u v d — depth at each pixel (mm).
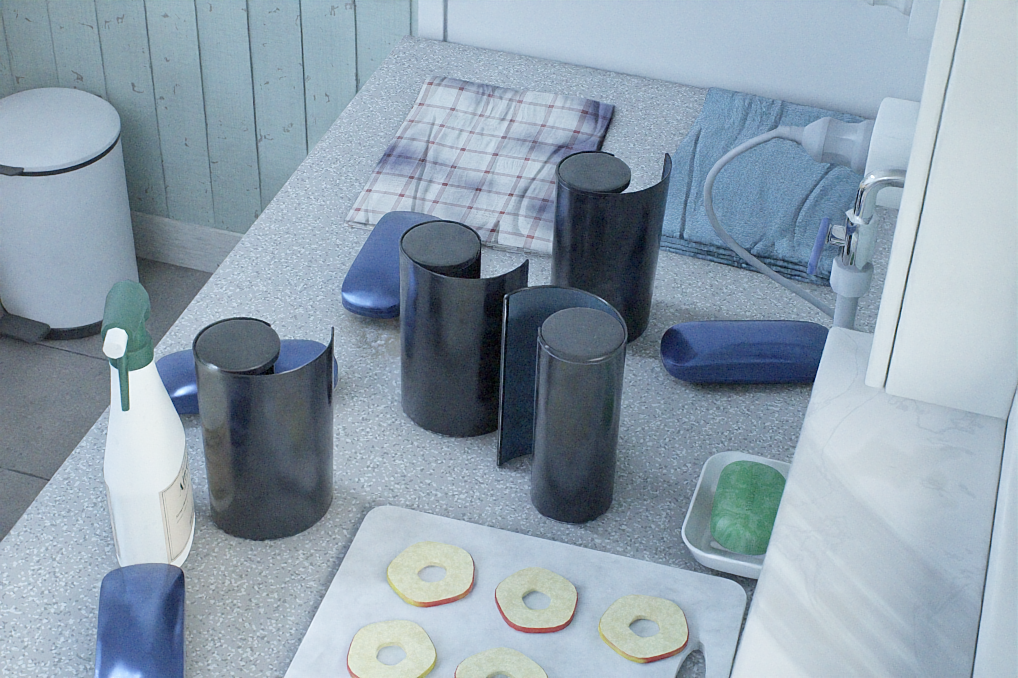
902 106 1350
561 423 1267
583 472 1294
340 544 1303
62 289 2875
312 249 1614
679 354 1455
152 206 3073
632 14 1859
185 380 1402
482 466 1378
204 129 2931
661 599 1246
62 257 2837
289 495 1280
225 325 1246
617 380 1256
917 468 1054
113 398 1198
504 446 1370
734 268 1607
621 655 1207
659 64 1885
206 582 1267
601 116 1808
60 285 2870
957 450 1069
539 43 1917
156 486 1216
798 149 1745
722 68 1863
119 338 1129
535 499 1335
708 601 1254
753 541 1275
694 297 1569
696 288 1580
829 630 945
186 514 1268
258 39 2784
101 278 2899
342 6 2696
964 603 964
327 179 1711
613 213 1412
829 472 1049
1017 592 917
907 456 1063
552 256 1475
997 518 1000
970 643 940
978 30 946
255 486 1267
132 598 1204
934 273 1047
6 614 1236
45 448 2718
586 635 1224
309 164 1733
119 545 1255
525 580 1257
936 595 969
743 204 1660
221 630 1230
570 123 1798
